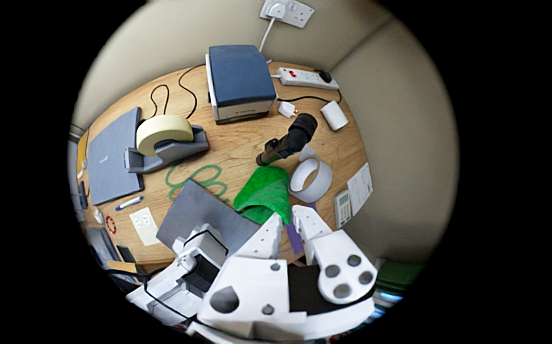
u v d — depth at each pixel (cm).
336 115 28.4
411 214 18.7
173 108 20.5
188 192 18.2
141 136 8.8
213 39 18.4
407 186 23.1
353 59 30.0
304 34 22.1
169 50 14.7
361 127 42.3
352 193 32.3
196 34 14.5
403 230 20.9
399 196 27.0
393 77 17.8
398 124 24.1
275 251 5.9
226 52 15.6
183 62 21.3
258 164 23.1
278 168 23.2
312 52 31.1
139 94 17.1
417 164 18.0
